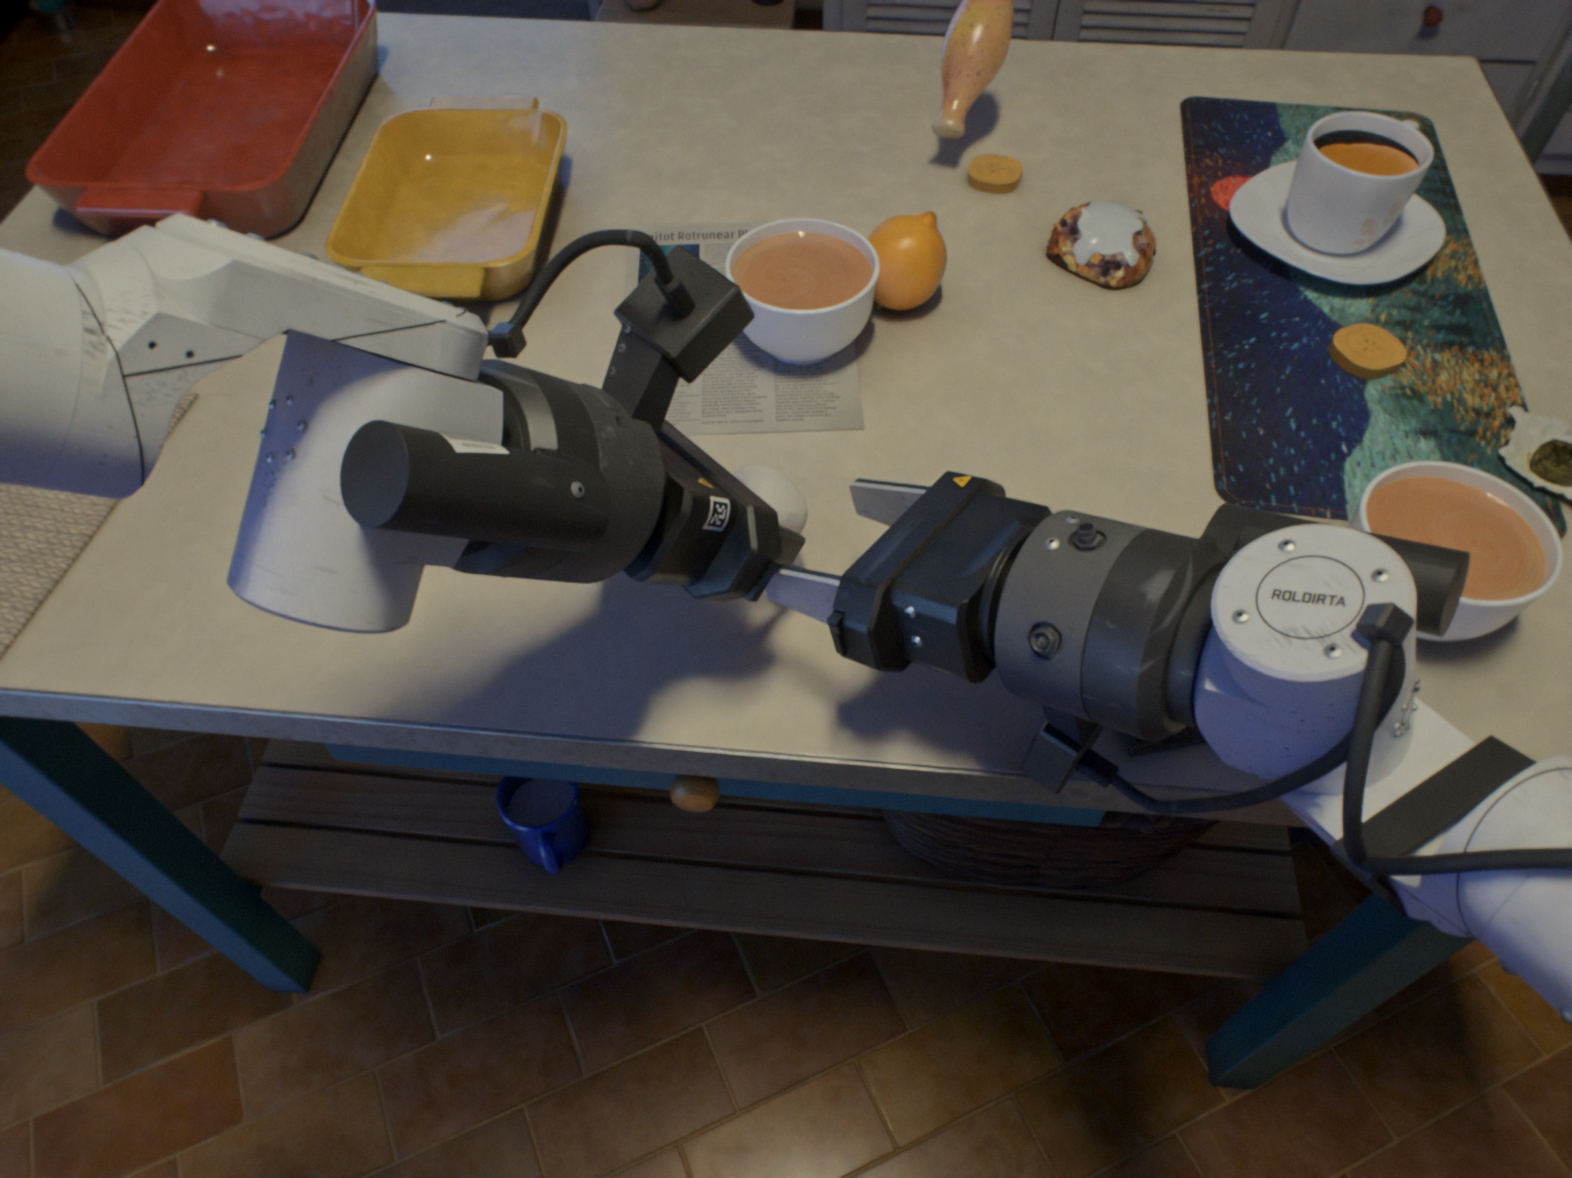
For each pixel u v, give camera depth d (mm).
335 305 338
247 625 643
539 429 419
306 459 365
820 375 765
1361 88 984
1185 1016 1267
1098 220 815
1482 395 748
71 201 830
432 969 1307
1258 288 817
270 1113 1215
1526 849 331
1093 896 1123
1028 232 861
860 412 743
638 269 836
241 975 1304
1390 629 349
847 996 1284
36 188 907
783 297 729
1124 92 983
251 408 751
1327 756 396
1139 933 1095
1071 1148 1186
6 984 1301
